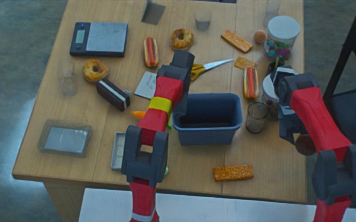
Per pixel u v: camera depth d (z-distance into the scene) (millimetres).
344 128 2504
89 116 1718
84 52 1837
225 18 1954
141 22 1947
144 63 1839
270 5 1989
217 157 1629
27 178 1622
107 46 1841
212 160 1623
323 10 3198
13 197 2535
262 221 1473
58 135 1668
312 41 3062
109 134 1679
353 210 1490
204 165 1614
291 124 1370
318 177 1110
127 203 1507
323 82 2897
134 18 1959
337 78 2402
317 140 1126
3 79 2930
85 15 1969
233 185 1575
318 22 3144
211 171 1602
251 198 1553
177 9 1982
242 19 1951
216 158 1627
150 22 1947
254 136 1669
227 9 1980
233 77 1801
